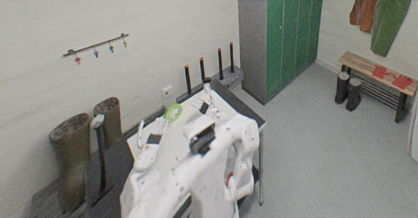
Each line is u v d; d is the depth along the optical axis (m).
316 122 2.551
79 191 1.626
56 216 1.633
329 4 3.091
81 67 1.647
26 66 1.498
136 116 2.036
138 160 1.212
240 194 1.187
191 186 0.973
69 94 1.662
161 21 1.948
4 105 1.521
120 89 1.868
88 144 1.692
